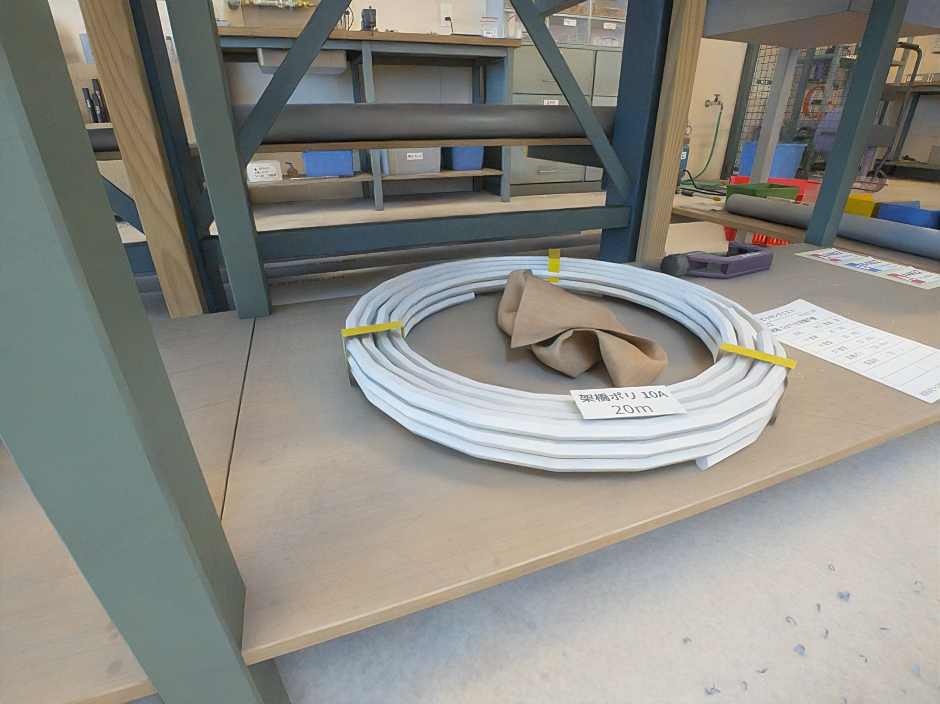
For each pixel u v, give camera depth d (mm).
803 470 329
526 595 457
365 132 745
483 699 372
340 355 484
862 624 419
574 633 422
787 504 561
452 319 570
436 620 434
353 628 228
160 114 560
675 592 457
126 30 480
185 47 443
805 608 437
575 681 383
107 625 219
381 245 738
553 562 264
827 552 495
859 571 472
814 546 503
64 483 145
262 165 2287
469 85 2889
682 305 524
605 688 378
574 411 312
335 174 2410
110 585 167
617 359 401
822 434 355
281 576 246
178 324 562
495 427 298
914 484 586
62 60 127
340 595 236
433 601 241
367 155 2859
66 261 120
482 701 370
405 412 333
